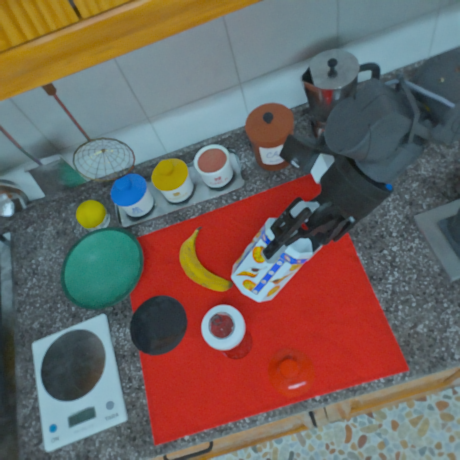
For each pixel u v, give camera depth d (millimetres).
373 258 876
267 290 640
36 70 412
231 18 800
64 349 917
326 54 864
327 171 559
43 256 1050
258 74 923
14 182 924
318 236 644
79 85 840
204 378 850
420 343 795
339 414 1273
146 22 395
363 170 535
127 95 886
